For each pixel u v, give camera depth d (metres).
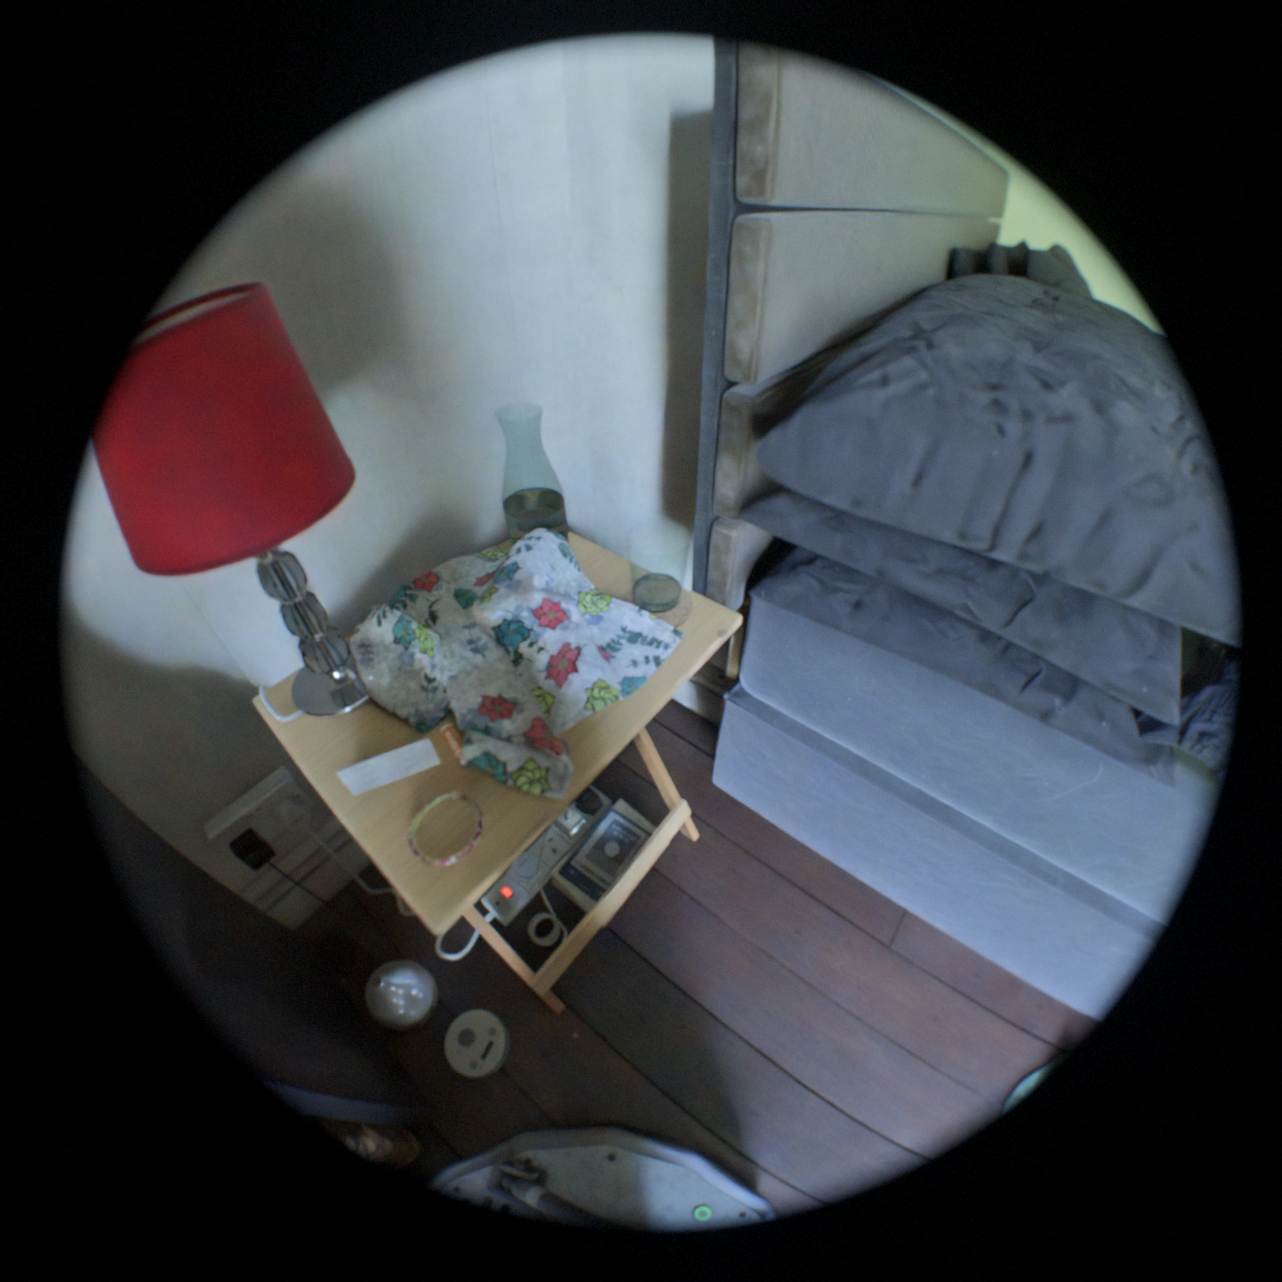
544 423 0.895
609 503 1.061
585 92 0.601
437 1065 0.739
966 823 0.670
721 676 0.948
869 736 0.685
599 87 0.586
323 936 0.875
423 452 0.735
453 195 0.591
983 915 0.725
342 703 0.528
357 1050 0.616
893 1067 0.731
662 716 1.246
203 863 0.694
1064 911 0.614
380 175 0.511
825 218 0.490
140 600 0.509
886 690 0.625
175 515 0.309
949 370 0.373
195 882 0.564
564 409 0.917
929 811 0.690
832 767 0.766
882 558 0.490
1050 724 0.458
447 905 0.398
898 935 0.884
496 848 0.434
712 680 1.154
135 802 0.575
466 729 0.494
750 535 0.673
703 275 0.672
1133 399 0.342
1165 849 0.474
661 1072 0.743
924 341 0.399
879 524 0.500
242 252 0.442
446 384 0.715
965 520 0.381
